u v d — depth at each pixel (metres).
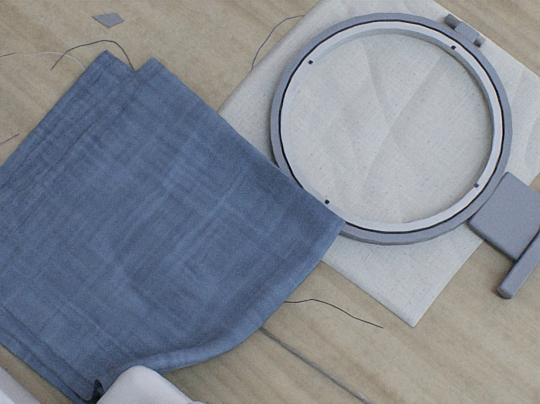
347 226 0.591
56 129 0.625
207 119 0.611
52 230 0.606
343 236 0.599
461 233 0.595
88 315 0.591
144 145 0.617
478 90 0.618
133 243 0.600
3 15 0.651
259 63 0.631
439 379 0.575
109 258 0.599
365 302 0.589
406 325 0.584
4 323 0.593
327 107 0.621
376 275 0.592
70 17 0.648
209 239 0.599
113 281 0.596
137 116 0.622
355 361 0.580
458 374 0.575
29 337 0.590
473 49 0.616
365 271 0.593
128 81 0.628
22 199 0.613
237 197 0.604
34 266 0.601
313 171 0.611
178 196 0.607
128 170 0.613
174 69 0.634
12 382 0.562
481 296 0.586
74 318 0.591
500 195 0.592
